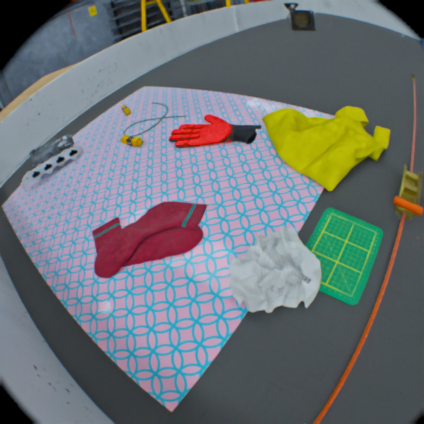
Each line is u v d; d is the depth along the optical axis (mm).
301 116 722
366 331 365
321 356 364
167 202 602
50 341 431
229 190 606
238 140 705
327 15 2480
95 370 391
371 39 1535
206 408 340
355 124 621
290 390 340
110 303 473
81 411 276
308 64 1077
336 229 498
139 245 531
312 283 412
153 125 861
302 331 395
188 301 457
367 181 566
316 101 823
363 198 538
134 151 777
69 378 360
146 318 446
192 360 391
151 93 1068
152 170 699
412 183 539
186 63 1294
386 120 719
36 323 459
